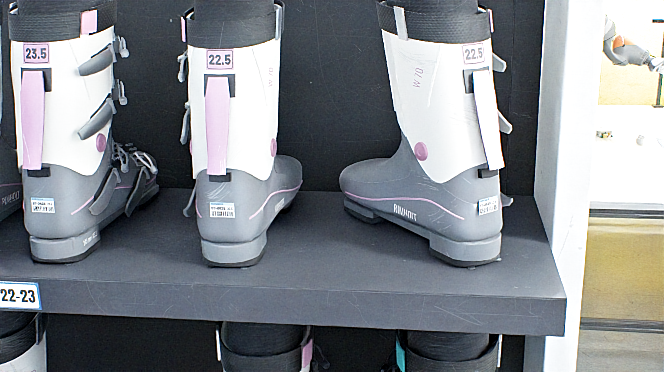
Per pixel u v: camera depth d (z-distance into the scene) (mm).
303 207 1070
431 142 836
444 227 854
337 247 928
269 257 905
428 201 863
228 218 860
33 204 884
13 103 1169
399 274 849
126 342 1275
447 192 841
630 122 4423
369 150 1108
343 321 829
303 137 1117
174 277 858
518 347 1169
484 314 801
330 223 1007
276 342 949
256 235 876
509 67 1041
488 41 838
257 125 853
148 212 1068
